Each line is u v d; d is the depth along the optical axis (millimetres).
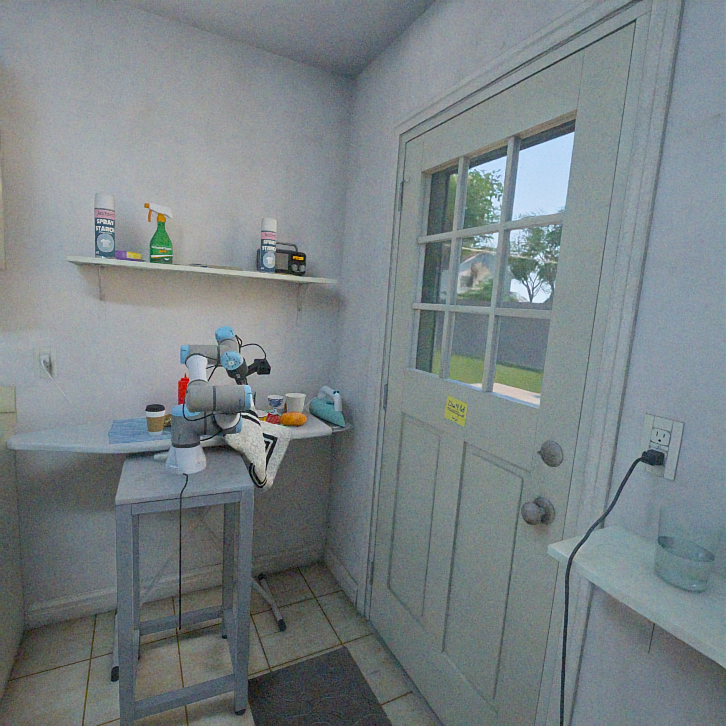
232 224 1862
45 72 1497
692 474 785
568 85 1009
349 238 2050
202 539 2021
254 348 1992
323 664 1660
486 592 1268
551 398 1058
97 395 1729
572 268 1004
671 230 814
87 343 1685
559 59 1027
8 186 1500
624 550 803
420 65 1530
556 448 1037
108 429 1586
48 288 1599
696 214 777
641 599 664
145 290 1749
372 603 1877
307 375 2135
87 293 1659
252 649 1716
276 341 2035
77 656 1624
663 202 826
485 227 1266
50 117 1523
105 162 1619
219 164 1801
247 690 1435
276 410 1948
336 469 2202
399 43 1650
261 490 1691
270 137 1877
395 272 1688
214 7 1556
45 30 1479
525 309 1139
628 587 692
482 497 1281
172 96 1684
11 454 1578
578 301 991
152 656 1649
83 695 1470
